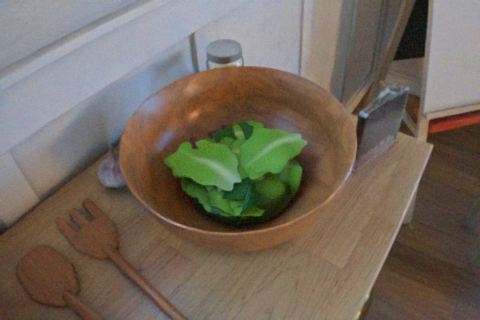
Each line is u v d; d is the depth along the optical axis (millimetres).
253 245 376
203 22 710
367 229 470
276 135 520
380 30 1960
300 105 579
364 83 2025
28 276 389
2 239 438
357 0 1466
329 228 474
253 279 415
